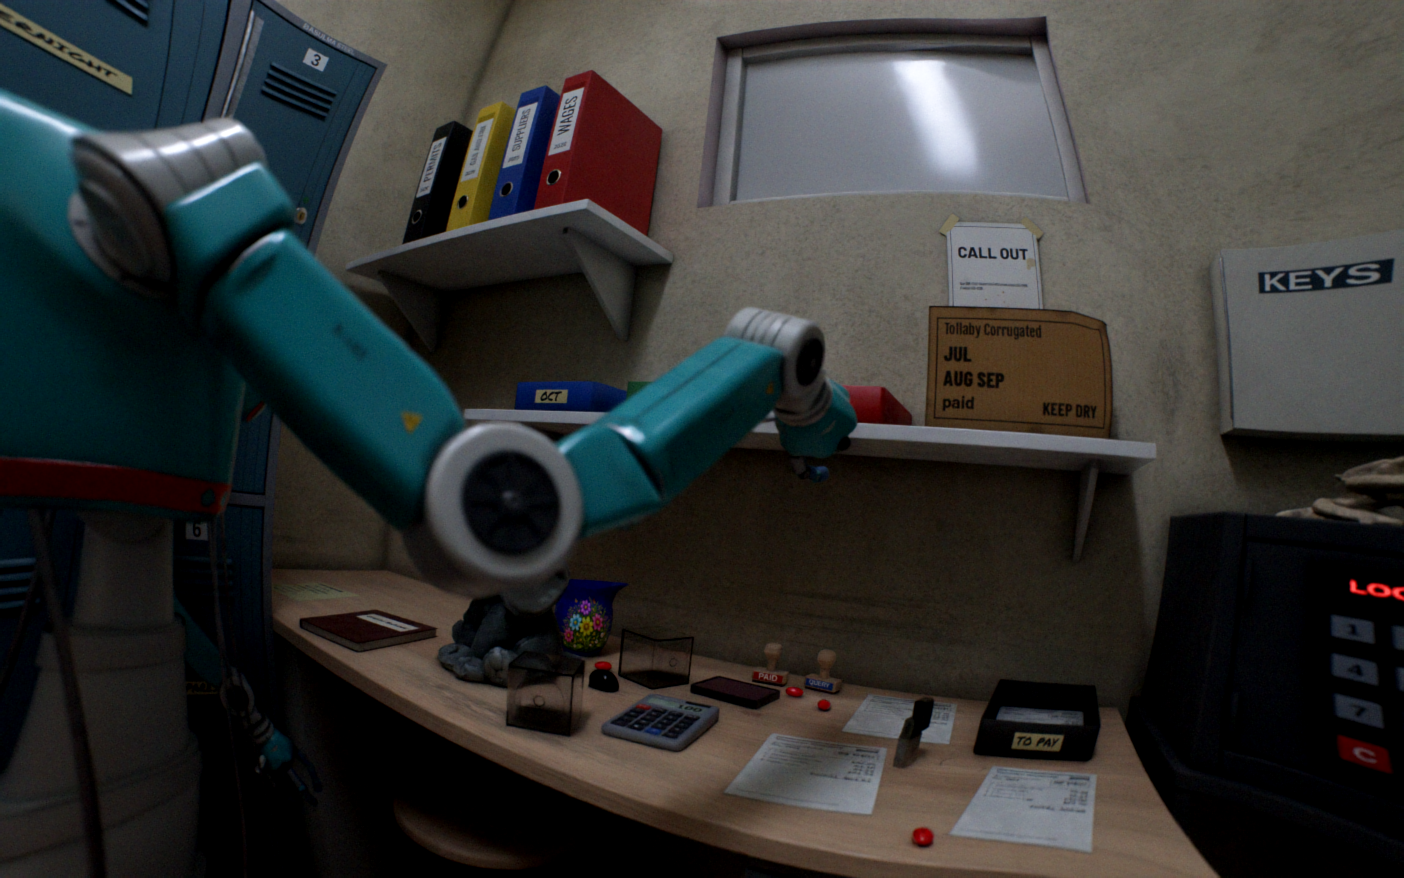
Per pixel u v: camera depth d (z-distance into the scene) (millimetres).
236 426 431
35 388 302
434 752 1201
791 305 1201
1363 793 459
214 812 775
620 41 1496
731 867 1070
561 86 1572
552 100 1216
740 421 504
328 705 977
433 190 1317
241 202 294
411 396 350
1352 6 758
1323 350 665
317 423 321
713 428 478
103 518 413
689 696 942
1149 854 396
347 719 1012
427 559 369
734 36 1337
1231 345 725
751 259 1249
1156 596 829
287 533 1400
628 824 1183
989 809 532
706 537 1237
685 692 961
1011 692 898
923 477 1059
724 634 1200
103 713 420
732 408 489
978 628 986
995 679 959
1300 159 752
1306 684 477
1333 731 463
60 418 309
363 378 335
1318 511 602
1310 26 772
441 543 337
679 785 615
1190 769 513
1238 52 802
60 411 309
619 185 1255
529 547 358
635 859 1235
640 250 1272
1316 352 668
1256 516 511
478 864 783
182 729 484
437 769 1204
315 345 321
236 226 290
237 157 295
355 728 1027
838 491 1127
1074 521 925
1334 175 735
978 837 471
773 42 1342
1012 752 681
